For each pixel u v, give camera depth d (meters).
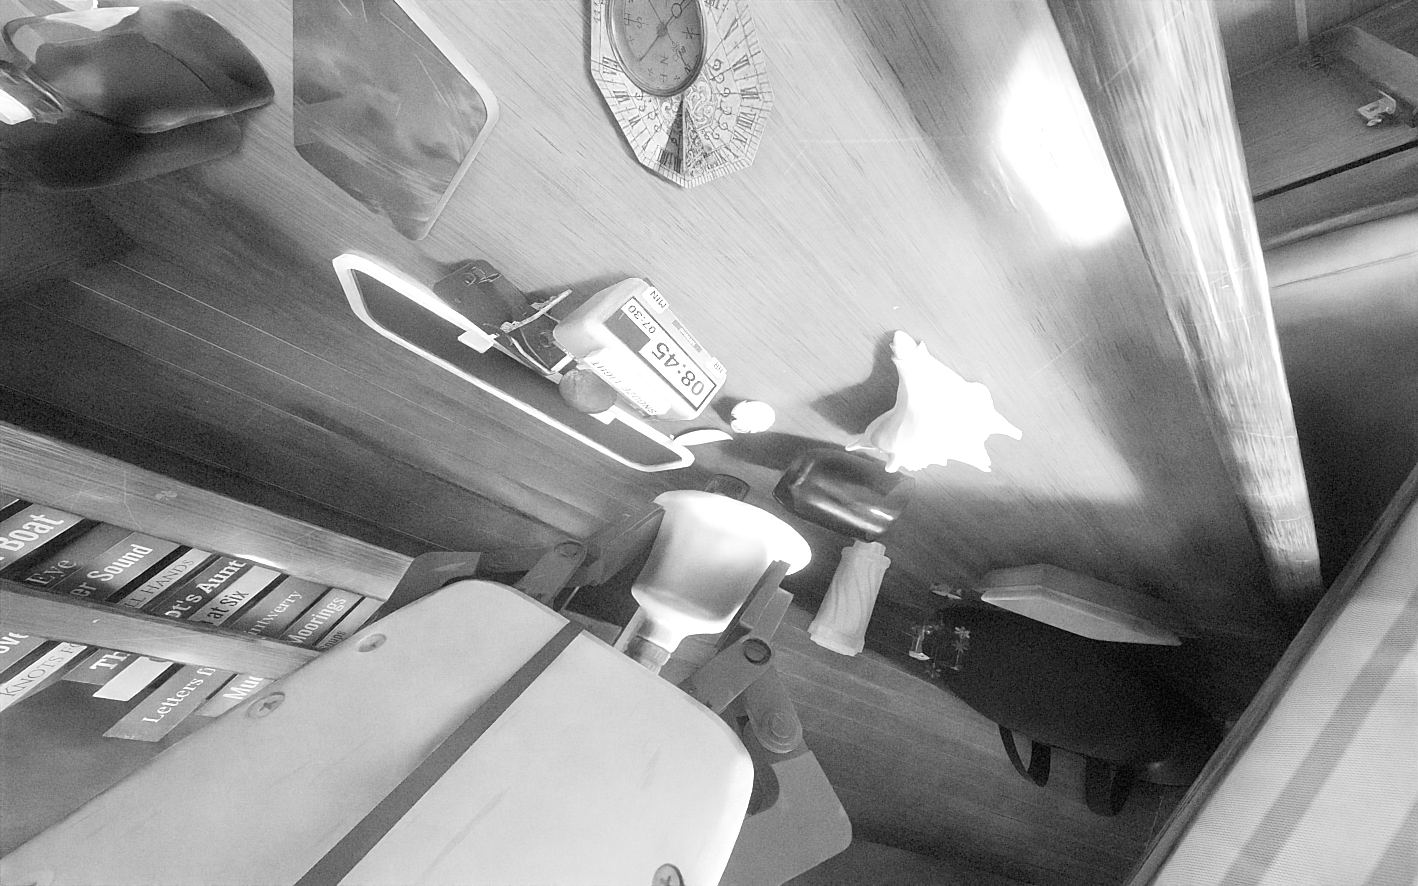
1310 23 0.471
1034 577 0.365
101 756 0.361
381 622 0.097
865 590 0.460
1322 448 0.426
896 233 0.154
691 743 0.085
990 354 0.188
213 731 0.072
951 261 0.156
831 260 0.174
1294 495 0.158
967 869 0.913
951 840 0.923
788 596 0.143
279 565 0.333
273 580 0.366
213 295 0.525
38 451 0.276
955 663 0.500
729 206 0.168
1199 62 0.075
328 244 0.322
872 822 0.853
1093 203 0.124
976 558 0.431
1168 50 0.074
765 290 0.202
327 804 0.064
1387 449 0.397
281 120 0.217
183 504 0.309
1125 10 0.072
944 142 0.124
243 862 0.057
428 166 0.199
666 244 0.199
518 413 0.564
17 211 0.388
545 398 0.467
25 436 0.274
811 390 0.265
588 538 0.152
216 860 0.057
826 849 0.083
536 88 0.153
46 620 0.271
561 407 0.465
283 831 0.061
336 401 0.571
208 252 0.434
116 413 0.476
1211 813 0.171
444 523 0.604
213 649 0.310
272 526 0.334
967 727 0.983
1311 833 0.152
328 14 0.149
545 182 0.191
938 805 0.922
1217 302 0.107
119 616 0.288
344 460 0.562
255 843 0.059
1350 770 0.156
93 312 0.478
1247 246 0.096
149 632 0.295
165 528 0.302
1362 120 0.341
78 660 0.313
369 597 0.364
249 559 0.324
